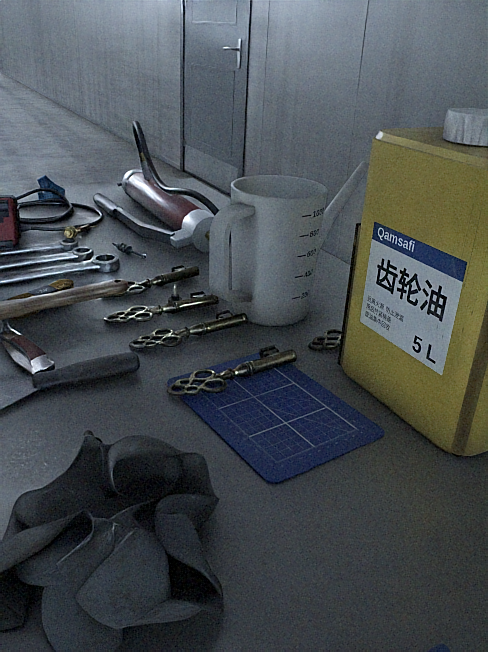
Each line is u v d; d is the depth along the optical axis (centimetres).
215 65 441.4
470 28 243.8
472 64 245.9
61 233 101.0
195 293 78.4
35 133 663.4
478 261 45.5
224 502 46.2
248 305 73.0
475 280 46.1
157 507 42.3
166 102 534.1
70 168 519.9
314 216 68.2
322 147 344.6
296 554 42.0
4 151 570.9
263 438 53.2
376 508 46.3
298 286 71.6
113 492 45.4
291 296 71.8
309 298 75.0
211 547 42.2
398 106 286.5
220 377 60.5
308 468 49.9
